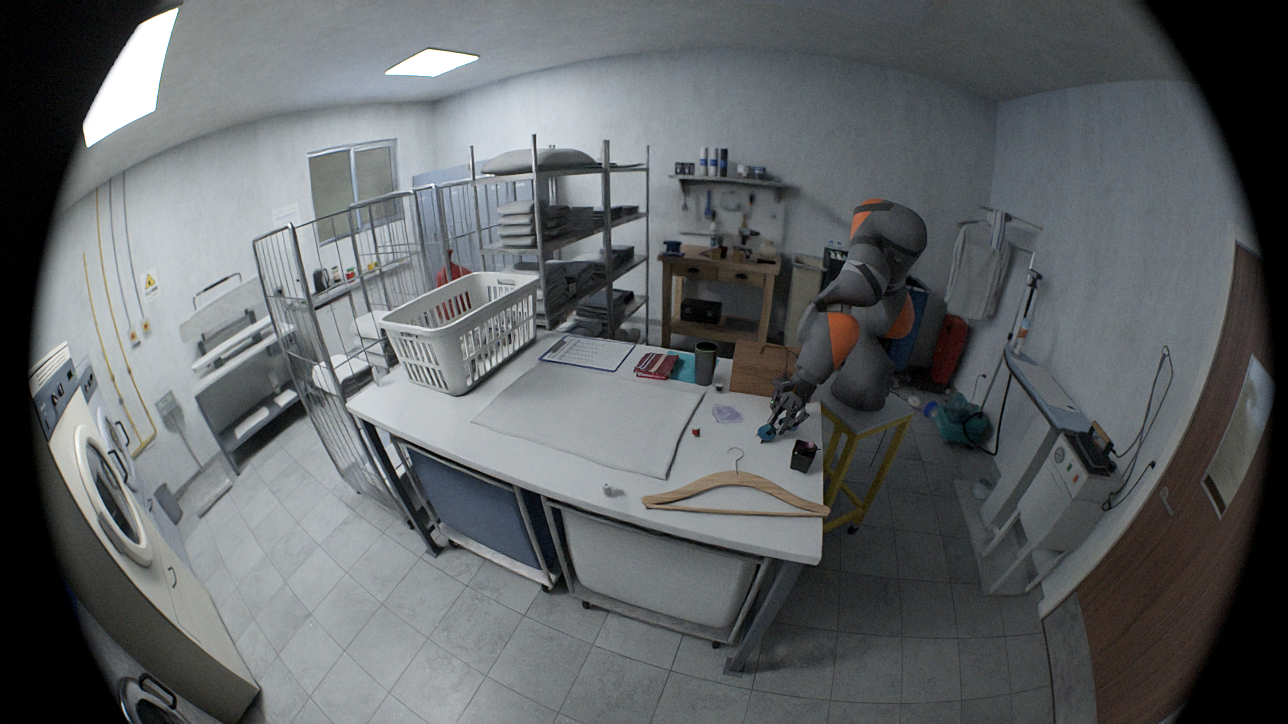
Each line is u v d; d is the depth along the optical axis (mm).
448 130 3557
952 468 2100
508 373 1339
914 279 2876
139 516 474
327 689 863
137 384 960
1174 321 450
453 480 1285
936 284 2808
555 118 3193
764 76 2464
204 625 600
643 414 1132
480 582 1525
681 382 1293
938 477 2045
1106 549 725
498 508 1254
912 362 3240
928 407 2547
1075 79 665
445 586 1476
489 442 1013
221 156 1313
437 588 1459
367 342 1567
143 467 988
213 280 1643
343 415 2563
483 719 976
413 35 1462
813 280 2789
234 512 1492
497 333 1513
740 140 2835
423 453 1237
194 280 1444
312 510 1703
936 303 2887
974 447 2226
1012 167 1775
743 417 1126
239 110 1132
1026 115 1389
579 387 1255
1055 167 1235
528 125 3302
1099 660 456
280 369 2521
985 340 2394
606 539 1109
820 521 784
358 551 1543
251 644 845
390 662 1087
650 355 1414
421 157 3572
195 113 685
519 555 1405
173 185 934
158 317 1131
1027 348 1777
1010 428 1889
